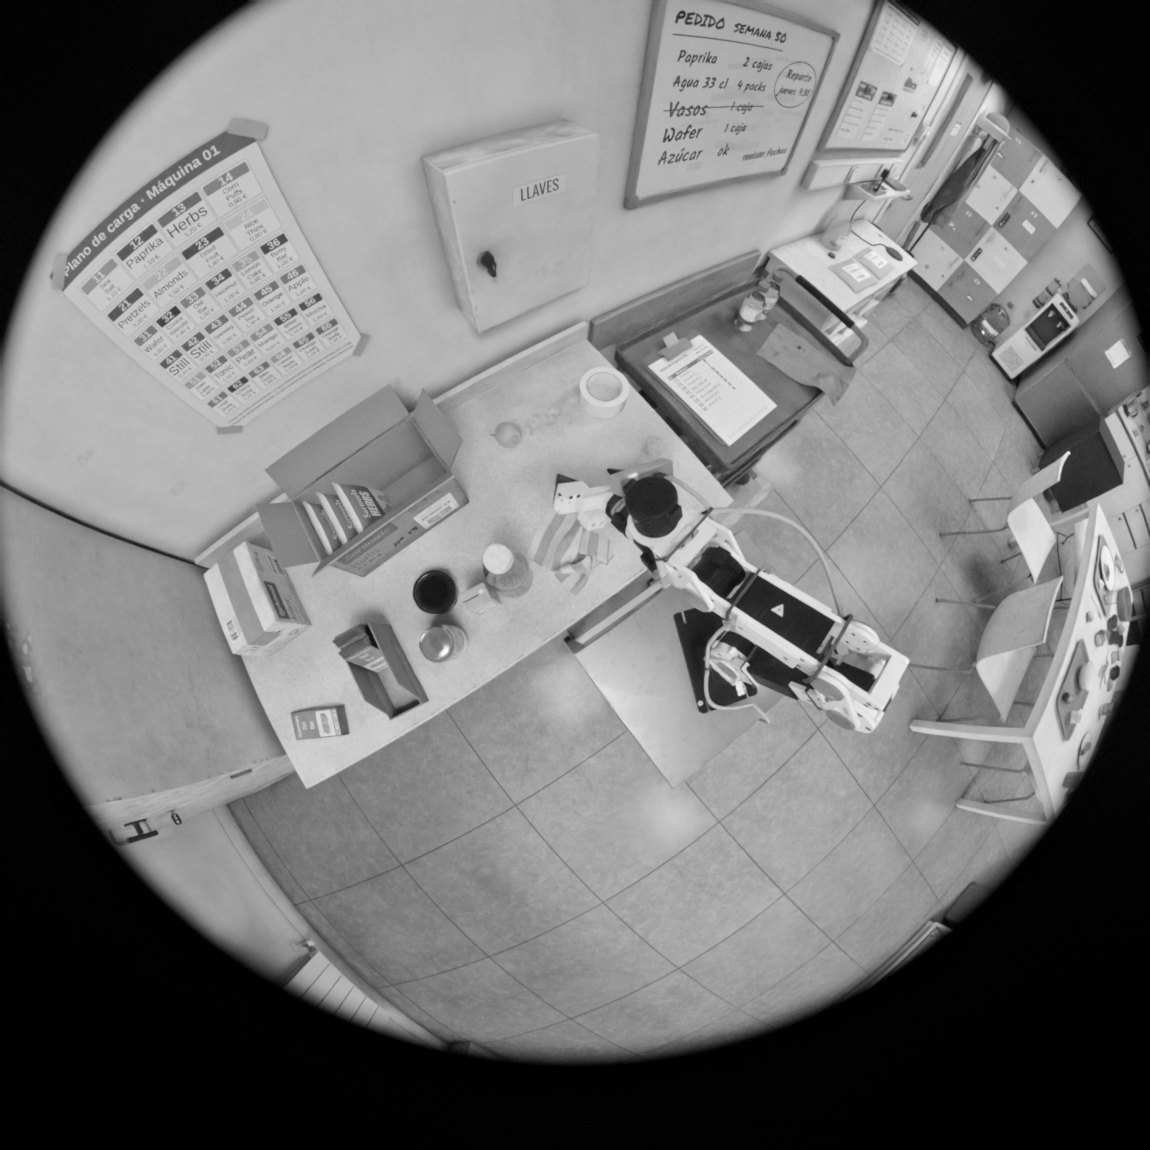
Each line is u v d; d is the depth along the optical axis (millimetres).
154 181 210
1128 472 1322
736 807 1294
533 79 389
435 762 1337
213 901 637
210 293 368
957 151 1270
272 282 423
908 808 1221
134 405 382
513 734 1400
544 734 1406
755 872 1164
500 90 383
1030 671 1443
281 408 603
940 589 1660
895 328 2391
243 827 1096
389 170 405
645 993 892
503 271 580
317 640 689
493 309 638
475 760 1351
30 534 260
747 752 1386
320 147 323
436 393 856
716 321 1093
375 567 742
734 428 947
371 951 918
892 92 663
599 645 732
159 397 410
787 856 1186
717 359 1029
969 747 1312
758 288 948
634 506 449
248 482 670
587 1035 748
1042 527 1349
